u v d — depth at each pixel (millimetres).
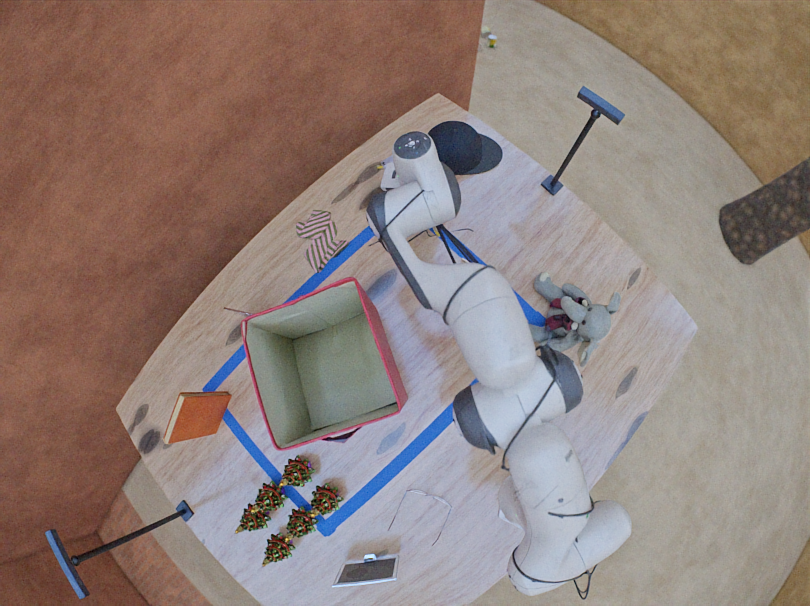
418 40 1015
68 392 734
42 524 692
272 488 744
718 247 1796
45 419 644
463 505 787
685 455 1511
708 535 1376
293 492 786
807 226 1109
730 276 1752
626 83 2111
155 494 1429
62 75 240
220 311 888
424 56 1121
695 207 1857
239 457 802
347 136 1216
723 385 1595
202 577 1323
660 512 1441
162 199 734
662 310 899
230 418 824
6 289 356
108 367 900
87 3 169
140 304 905
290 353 813
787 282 1761
